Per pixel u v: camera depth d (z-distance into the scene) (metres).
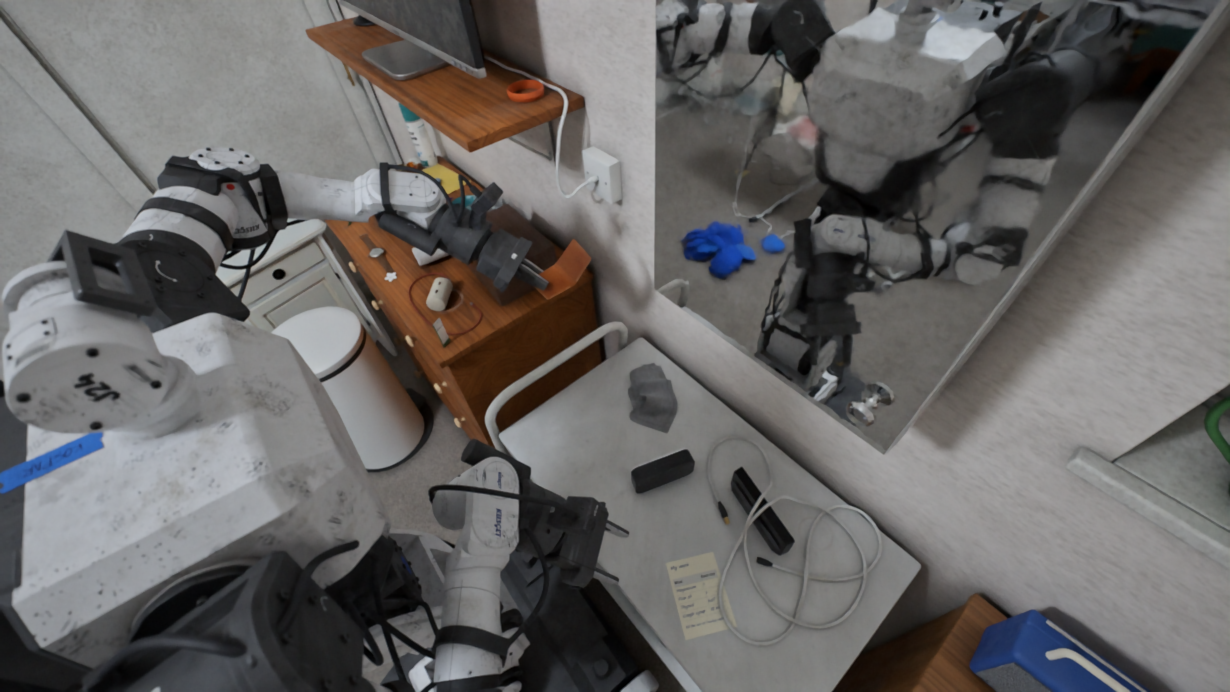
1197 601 0.546
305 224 1.706
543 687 1.248
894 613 1.050
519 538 0.634
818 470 0.988
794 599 0.830
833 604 0.822
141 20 1.493
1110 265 0.450
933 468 0.749
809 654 0.777
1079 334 0.500
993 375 0.595
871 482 0.880
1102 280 0.461
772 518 0.861
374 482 1.830
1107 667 0.604
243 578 0.312
